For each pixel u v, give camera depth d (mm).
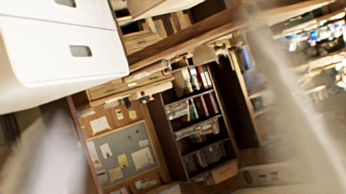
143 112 6400
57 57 1323
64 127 5213
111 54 1747
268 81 57
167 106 6217
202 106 6568
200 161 6461
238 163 7083
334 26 6919
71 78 1393
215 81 7109
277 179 6444
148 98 5815
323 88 7753
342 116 7600
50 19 1354
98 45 1651
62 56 1355
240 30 71
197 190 6637
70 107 4949
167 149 6342
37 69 1196
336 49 7643
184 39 3312
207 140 6833
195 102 6651
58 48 1347
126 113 6268
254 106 7057
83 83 1556
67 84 1396
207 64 7084
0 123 6663
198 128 6445
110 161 6027
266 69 59
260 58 62
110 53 1741
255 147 6889
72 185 83
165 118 6216
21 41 1162
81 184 5269
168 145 6307
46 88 1304
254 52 65
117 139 6126
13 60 1104
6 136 6606
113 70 1716
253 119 6818
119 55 1829
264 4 2972
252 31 69
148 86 5648
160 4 1865
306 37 7056
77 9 1569
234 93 6928
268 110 56
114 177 6018
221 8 6299
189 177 6331
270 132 54
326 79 7907
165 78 5803
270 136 54
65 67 1352
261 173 6626
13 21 1154
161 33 6326
